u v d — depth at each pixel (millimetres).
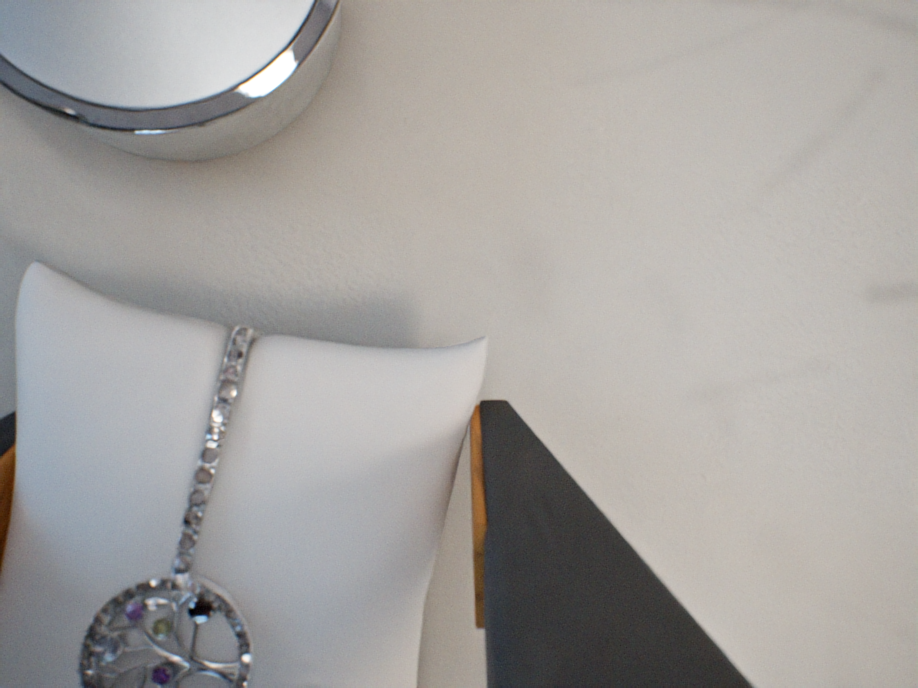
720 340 118
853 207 121
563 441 114
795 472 119
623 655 57
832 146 121
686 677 55
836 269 121
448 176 113
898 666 121
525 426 91
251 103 89
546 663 56
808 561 119
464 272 113
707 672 55
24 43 85
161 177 108
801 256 120
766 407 119
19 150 105
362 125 111
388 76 112
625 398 116
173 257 108
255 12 88
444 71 113
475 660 112
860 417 121
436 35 113
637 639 58
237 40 88
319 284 110
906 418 122
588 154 116
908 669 121
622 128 116
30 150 105
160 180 108
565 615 61
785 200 120
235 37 88
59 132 106
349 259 111
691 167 118
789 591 119
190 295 108
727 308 118
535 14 115
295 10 89
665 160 117
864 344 121
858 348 121
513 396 113
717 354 118
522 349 114
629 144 116
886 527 121
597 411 115
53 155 106
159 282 107
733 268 118
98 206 106
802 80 120
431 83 113
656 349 116
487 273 113
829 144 121
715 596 117
